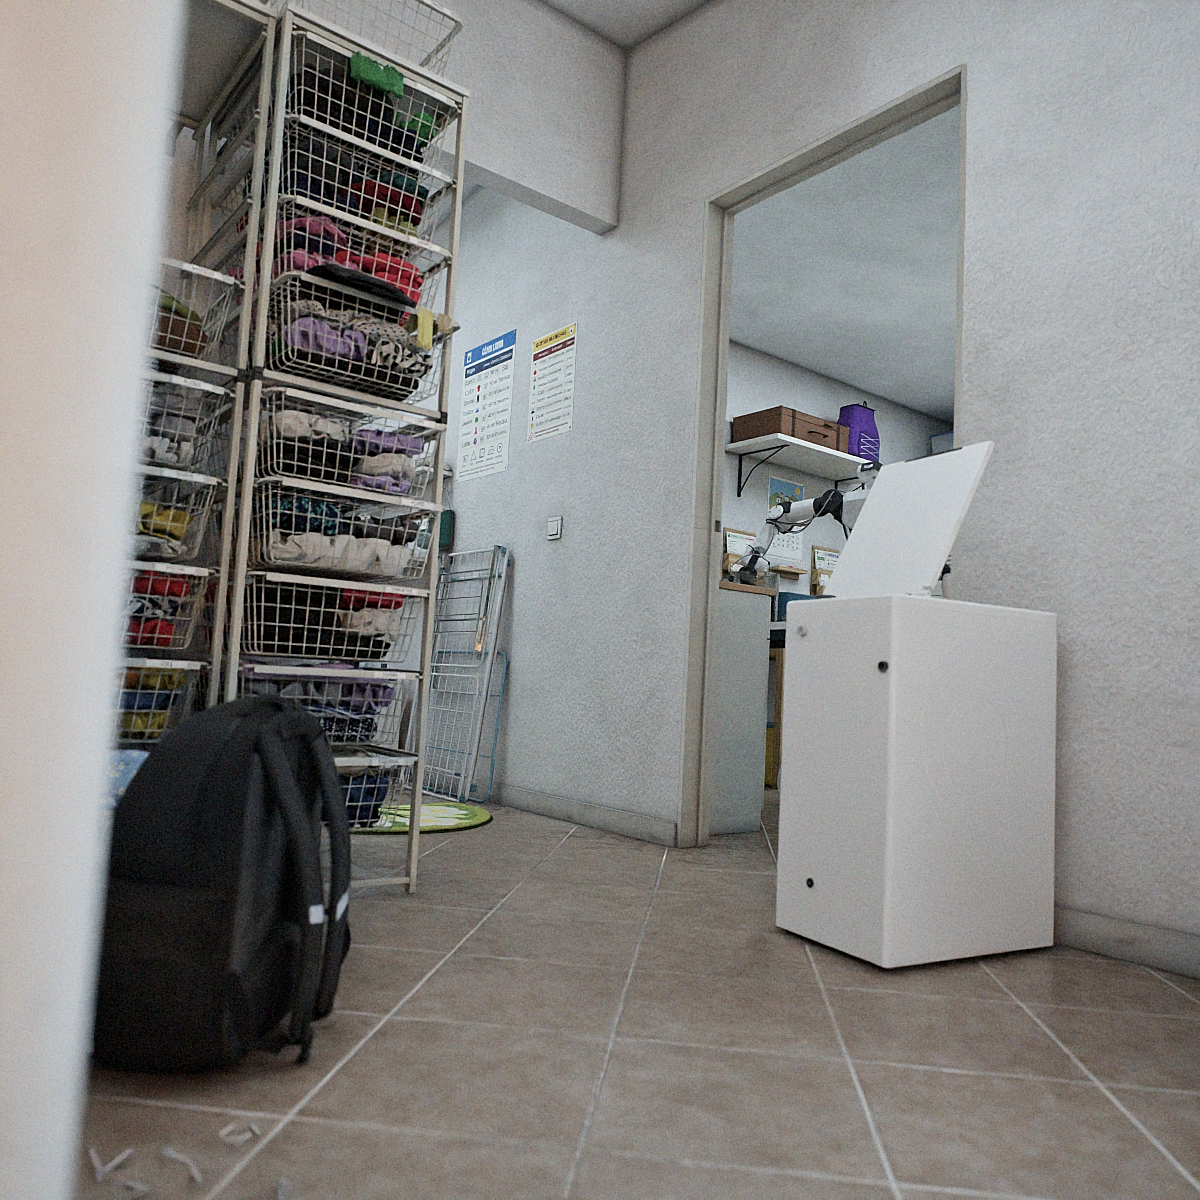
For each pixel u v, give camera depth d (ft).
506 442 12.608
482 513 12.938
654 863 8.464
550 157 10.528
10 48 0.856
